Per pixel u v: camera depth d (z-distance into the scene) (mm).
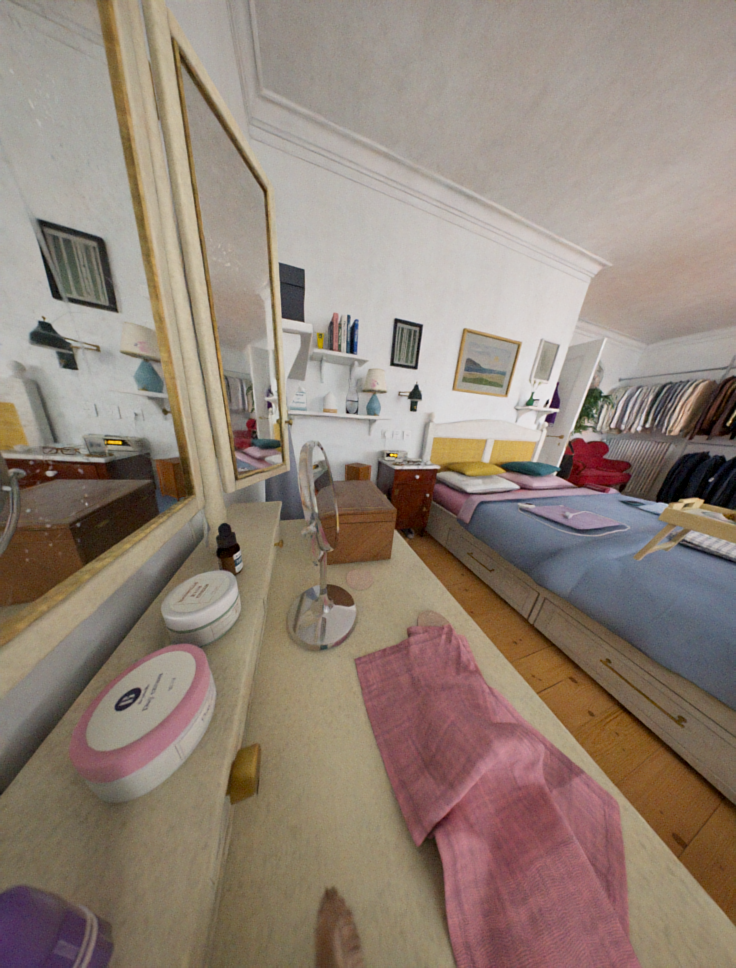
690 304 2358
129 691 128
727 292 2124
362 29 823
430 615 330
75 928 70
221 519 312
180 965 81
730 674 561
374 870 139
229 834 146
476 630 313
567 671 914
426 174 1296
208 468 283
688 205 1365
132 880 96
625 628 727
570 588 873
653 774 640
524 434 2290
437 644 283
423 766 178
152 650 190
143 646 193
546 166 1222
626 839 154
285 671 249
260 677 242
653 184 1267
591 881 132
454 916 125
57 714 166
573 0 733
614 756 674
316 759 185
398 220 1394
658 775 639
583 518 1157
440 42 840
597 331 3049
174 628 180
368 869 140
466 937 121
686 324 2767
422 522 1872
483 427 2089
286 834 150
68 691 175
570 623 932
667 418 2964
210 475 287
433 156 1214
